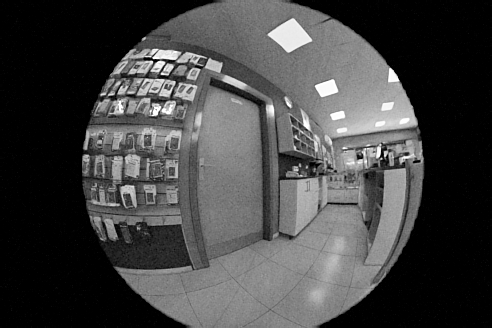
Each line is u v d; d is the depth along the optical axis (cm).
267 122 142.2
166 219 58.6
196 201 77.8
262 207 139.5
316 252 86.1
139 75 32.3
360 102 191.7
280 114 169.9
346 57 77.4
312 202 166.4
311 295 32.3
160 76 47.5
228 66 105.0
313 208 170.7
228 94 116.2
